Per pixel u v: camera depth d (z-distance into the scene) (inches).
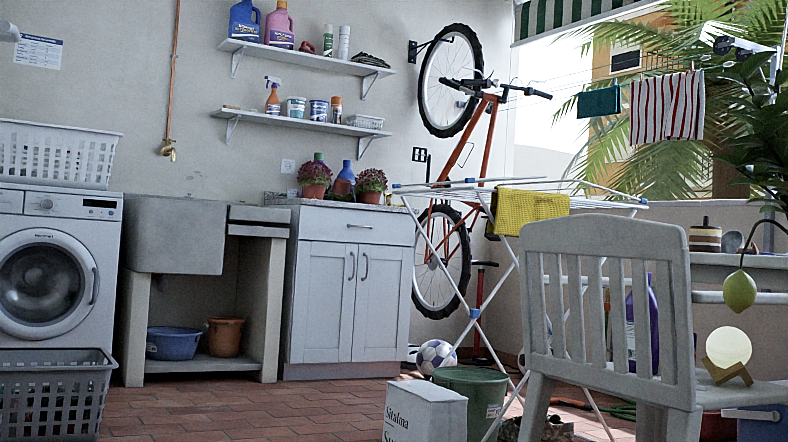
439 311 159.63
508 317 178.54
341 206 142.79
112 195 120.57
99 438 94.23
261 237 142.88
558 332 68.08
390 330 149.27
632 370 69.90
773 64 119.75
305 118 162.84
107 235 120.32
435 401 66.32
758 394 62.51
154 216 125.69
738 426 88.26
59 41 138.36
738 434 88.20
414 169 176.44
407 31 175.56
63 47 138.75
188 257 128.63
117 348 135.16
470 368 107.67
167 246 126.84
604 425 101.28
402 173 174.83
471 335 184.44
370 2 170.74
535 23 179.09
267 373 137.07
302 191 158.98
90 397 94.63
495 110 148.40
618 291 61.35
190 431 100.71
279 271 138.27
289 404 121.12
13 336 113.56
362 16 169.73
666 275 56.96
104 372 91.25
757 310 120.46
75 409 90.11
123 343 129.60
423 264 167.30
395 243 149.50
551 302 68.57
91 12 141.18
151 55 146.72
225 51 154.08
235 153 155.13
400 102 174.60
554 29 171.84
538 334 70.51
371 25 170.86
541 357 70.23
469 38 157.04
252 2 156.93
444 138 165.37
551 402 133.16
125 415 106.68
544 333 69.95
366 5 170.23
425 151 164.26
